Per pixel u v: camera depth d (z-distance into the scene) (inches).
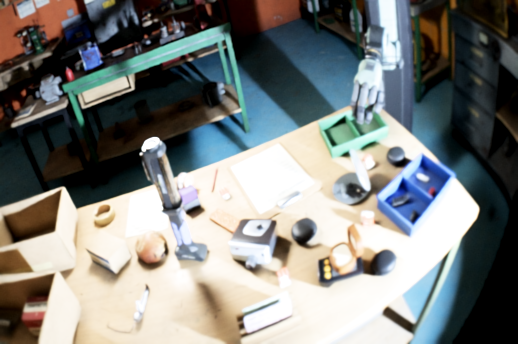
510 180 35.24
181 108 130.38
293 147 48.84
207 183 49.36
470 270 34.99
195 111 127.08
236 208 42.90
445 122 77.60
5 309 37.04
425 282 44.27
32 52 189.82
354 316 23.19
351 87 118.50
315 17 169.59
